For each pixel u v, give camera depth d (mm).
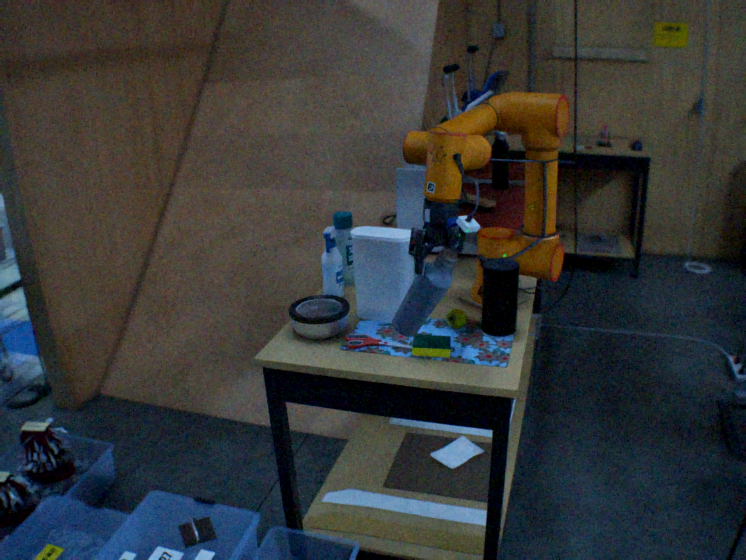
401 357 1627
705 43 3992
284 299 3123
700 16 3931
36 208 2600
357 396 1622
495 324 1682
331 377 1624
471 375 1526
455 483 2159
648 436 2581
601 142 4254
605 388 2968
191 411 2934
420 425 2503
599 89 4361
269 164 3471
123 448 2660
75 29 2682
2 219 3565
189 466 2543
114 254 3163
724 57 3984
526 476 2406
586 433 2641
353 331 1775
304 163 3411
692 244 4571
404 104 3364
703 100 4149
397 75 3432
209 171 3569
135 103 3196
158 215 3510
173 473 2498
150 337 3210
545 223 1691
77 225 2872
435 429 2472
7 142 2423
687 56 4069
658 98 4250
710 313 3675
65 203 2777
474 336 1714
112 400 3039
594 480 2348
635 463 2420
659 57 4136
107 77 2953
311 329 1707
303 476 2474
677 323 3574
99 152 2970
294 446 2665
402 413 1601
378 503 2081
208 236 3403
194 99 3736
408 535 1931
